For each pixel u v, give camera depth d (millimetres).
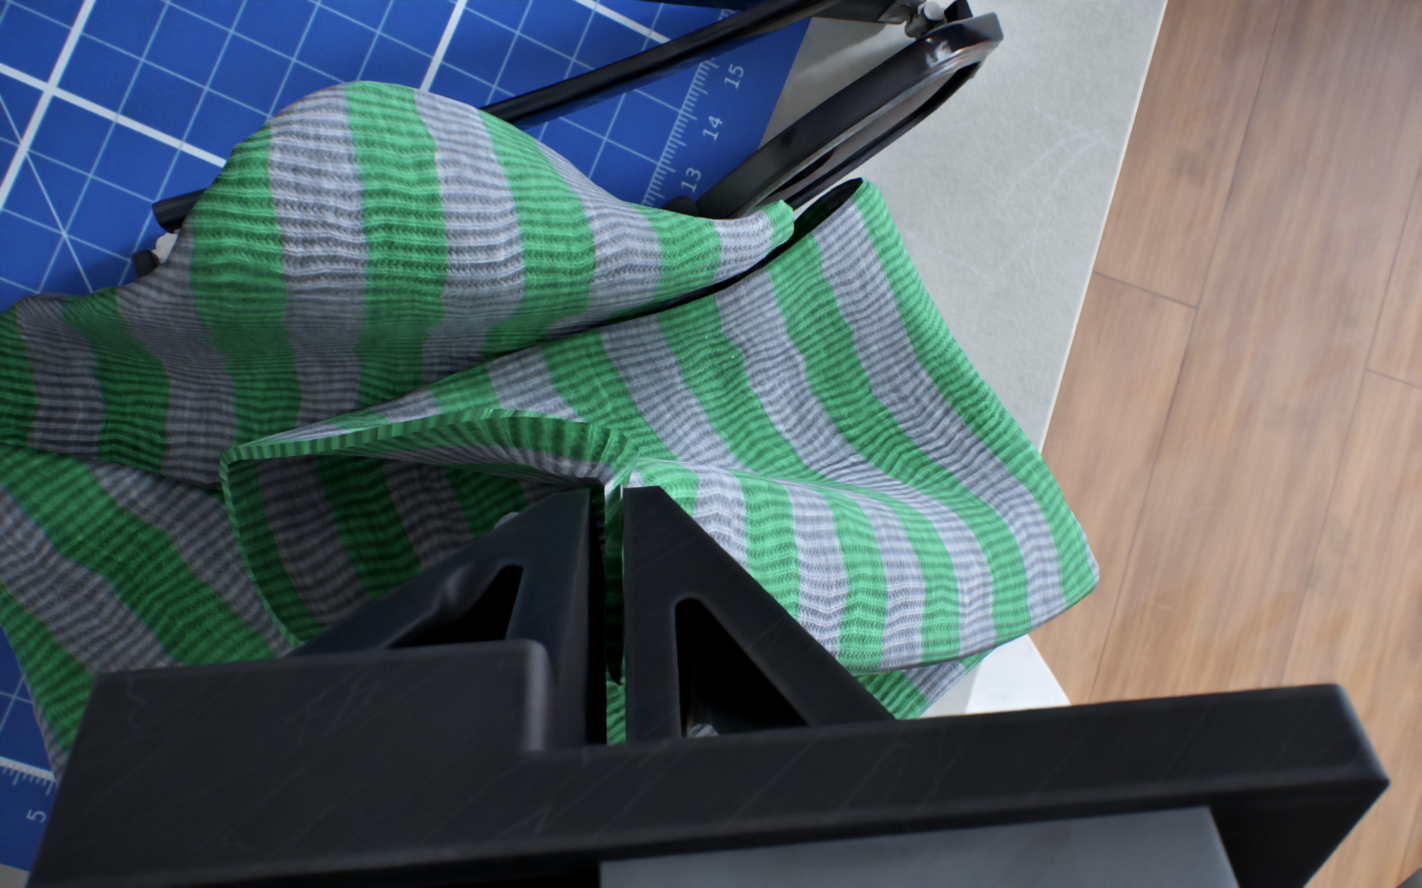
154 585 174
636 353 188
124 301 145
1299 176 1101
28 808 184
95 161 183
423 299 152
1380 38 1116
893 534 179
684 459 196
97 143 183
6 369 177
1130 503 1073
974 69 195
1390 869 1152
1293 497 1112
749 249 171
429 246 147
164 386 182
